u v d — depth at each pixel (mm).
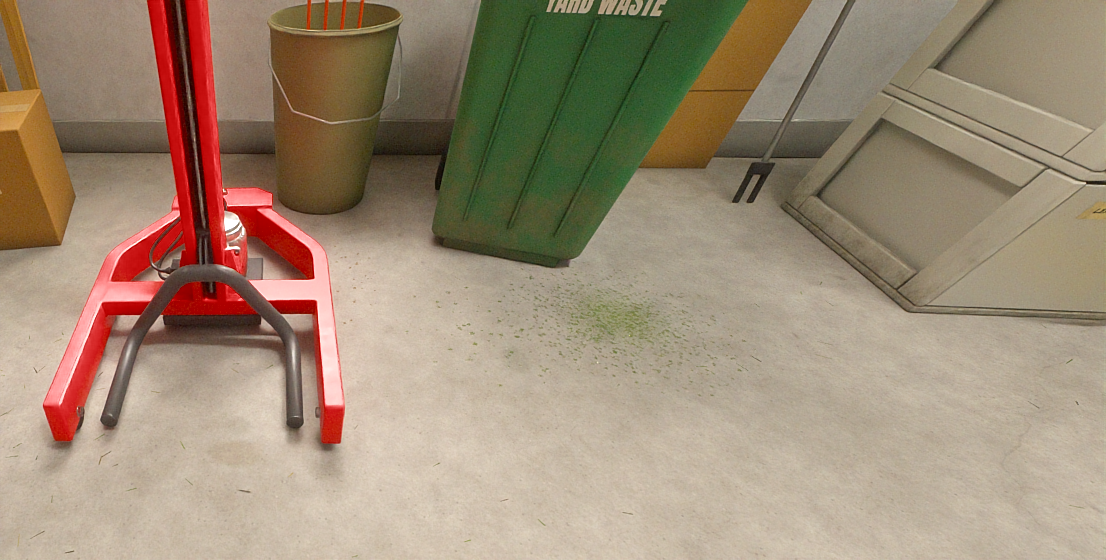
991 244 752
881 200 919
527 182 881
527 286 949
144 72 1307
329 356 718
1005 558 567
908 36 1060
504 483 662
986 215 773
